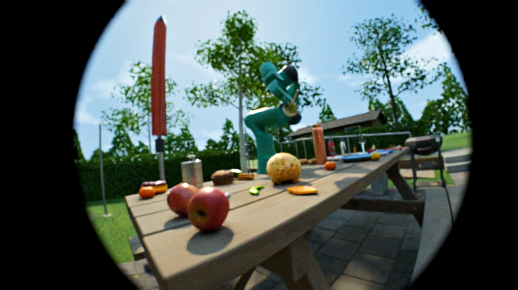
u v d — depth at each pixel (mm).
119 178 5283
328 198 360
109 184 4951
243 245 204
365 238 1467
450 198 865
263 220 274
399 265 1003
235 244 202
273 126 1127
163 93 1598
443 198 902
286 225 260
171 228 276
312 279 320
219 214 239
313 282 316
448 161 3259
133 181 5581
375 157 875
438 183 2093
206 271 167
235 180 845
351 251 1308
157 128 1516
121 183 5252
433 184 2107
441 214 719
